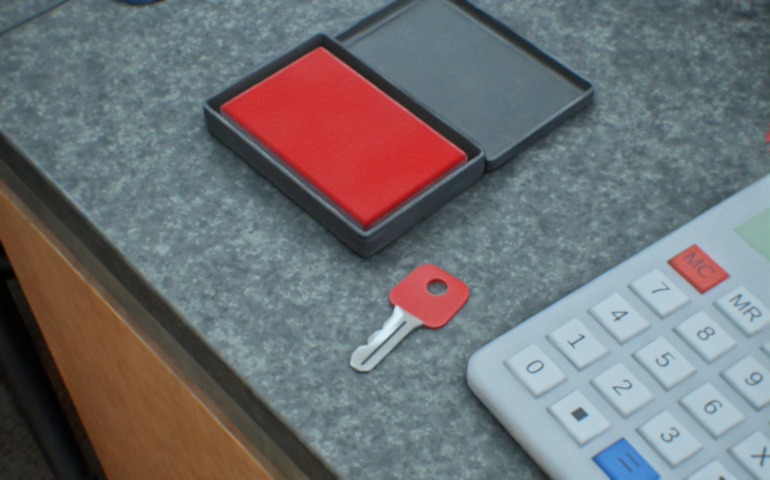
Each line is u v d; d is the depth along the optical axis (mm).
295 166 451
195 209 456
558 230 451
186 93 491
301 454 411
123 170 467
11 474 1193
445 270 440
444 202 454
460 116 480
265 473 566
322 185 446
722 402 389
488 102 484
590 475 380
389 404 408
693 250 422
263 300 433
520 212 456
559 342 404
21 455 1205
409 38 505
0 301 1178
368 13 518
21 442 1214
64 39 509
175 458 726
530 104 484
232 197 460
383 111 467
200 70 499
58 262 651
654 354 400
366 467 395
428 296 431
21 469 1197
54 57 503
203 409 587
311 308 431
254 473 583
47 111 485
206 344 424
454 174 446
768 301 412
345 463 396
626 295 416
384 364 417
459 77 492
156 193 461
